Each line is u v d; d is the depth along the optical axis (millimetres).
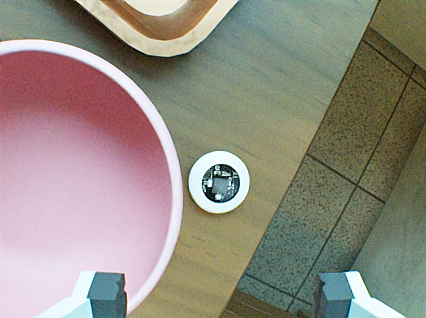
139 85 233
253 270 1037
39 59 190
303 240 1060
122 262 216
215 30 240
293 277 1064
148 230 214
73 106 216
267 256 1042
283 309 1066
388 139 1091
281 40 249
